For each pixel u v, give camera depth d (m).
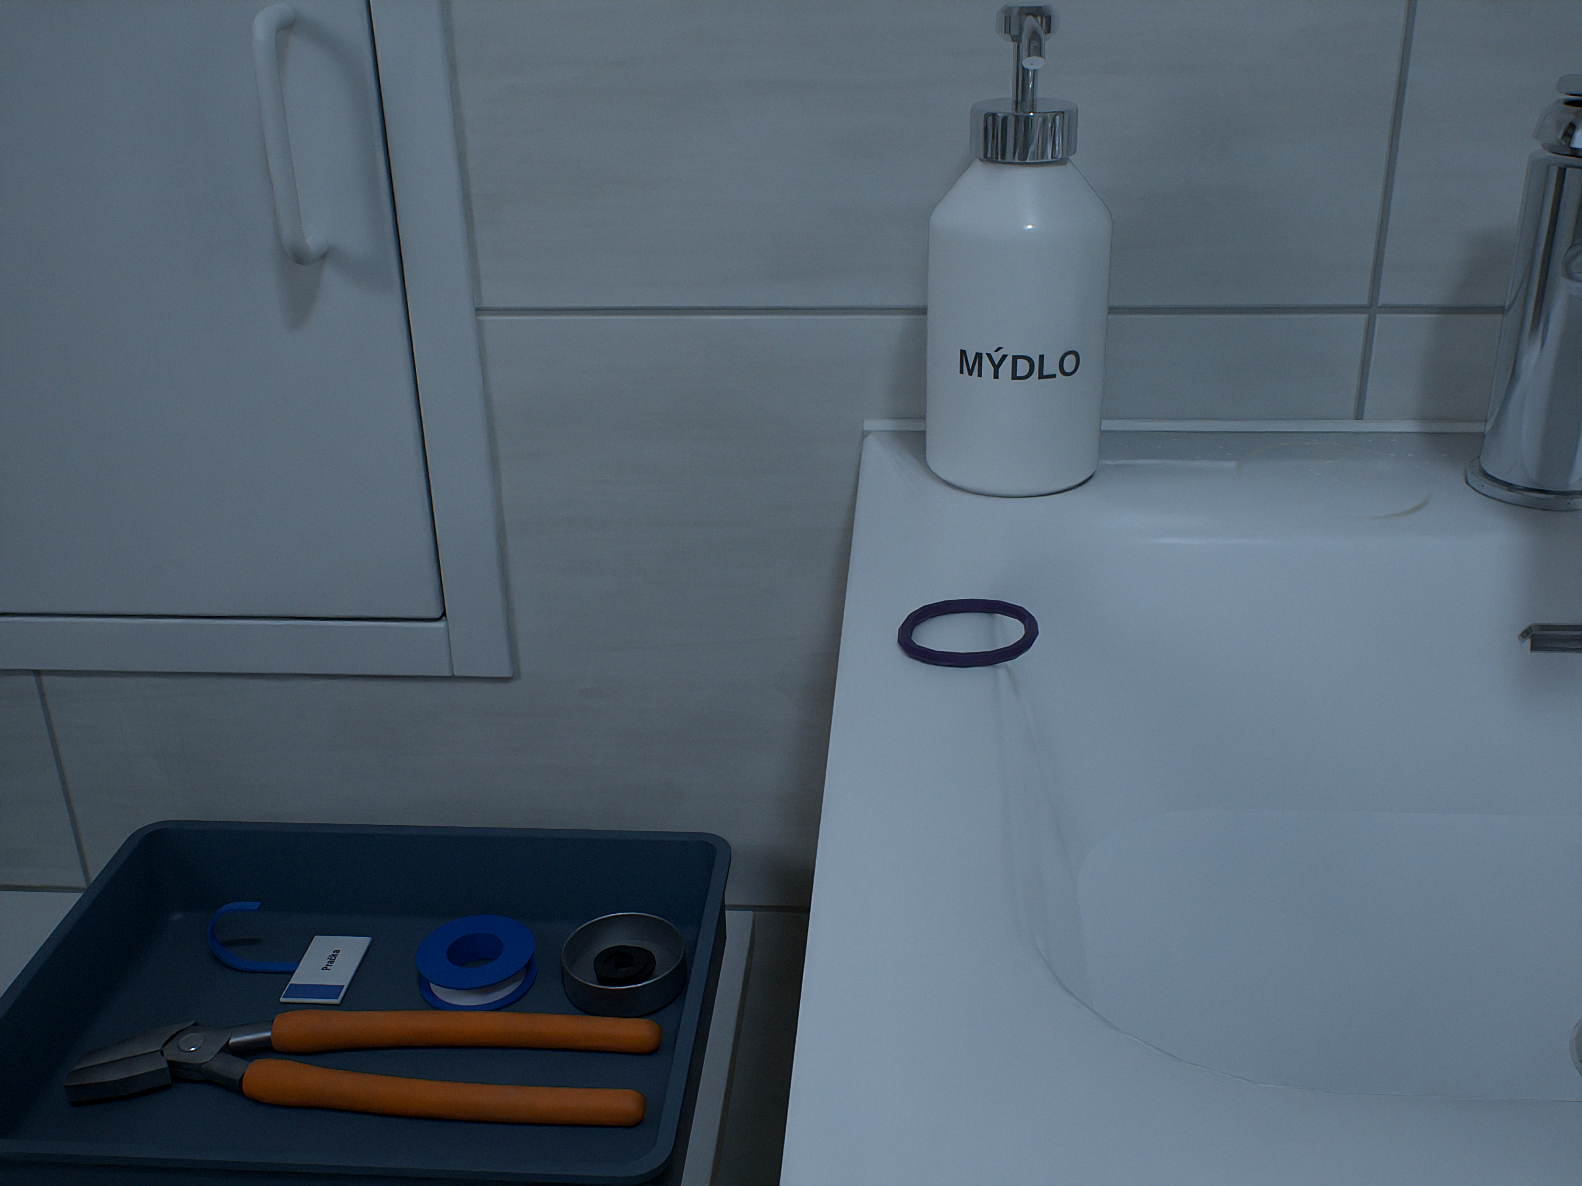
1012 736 0.472
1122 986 0.518
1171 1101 0.325
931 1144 0.316
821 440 0.701
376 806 0.798
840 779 0.438
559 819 0.793
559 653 0.755
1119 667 0.589
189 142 0.663
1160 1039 0.502
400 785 0.792
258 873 0.792
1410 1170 0.307
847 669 0.496
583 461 0.713
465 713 0.772
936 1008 0.352
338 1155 0.586
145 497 0.732
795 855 0.791
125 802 0.809
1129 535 0.588
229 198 0.671
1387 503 0.605
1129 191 0.647
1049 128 0.574
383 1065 0.705
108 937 0.746
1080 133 0.639
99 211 0.678
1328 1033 0.511
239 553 0.740
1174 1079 0.331
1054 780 0.561
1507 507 0.599
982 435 0.609
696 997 0.661
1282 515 0.597
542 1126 0.670
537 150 0.658
